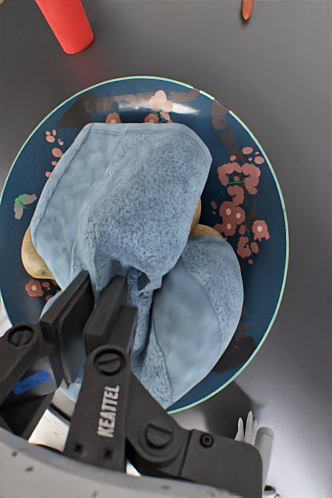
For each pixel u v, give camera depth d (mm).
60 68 227
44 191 118
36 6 241
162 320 93
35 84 229
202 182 100
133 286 95
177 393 84
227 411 201
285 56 206
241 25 211
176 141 95
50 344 54
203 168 99
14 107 230
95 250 76
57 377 55
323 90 202
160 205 82
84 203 113
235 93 210
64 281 104
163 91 137
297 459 190
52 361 52
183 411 205
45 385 51
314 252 200
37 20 237
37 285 159
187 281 89
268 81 207
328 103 201
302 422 193
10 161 227
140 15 222
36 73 230
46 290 164
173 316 89
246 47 210
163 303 95
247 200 142
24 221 154
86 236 80
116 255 87
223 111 130
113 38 223
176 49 216
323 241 199
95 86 135
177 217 86
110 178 110
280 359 199
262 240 136
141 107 147
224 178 152
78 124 149
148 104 145
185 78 214
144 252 83
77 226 107
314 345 196
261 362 201
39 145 144
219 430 201
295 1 206
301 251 201
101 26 225
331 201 199
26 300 149
